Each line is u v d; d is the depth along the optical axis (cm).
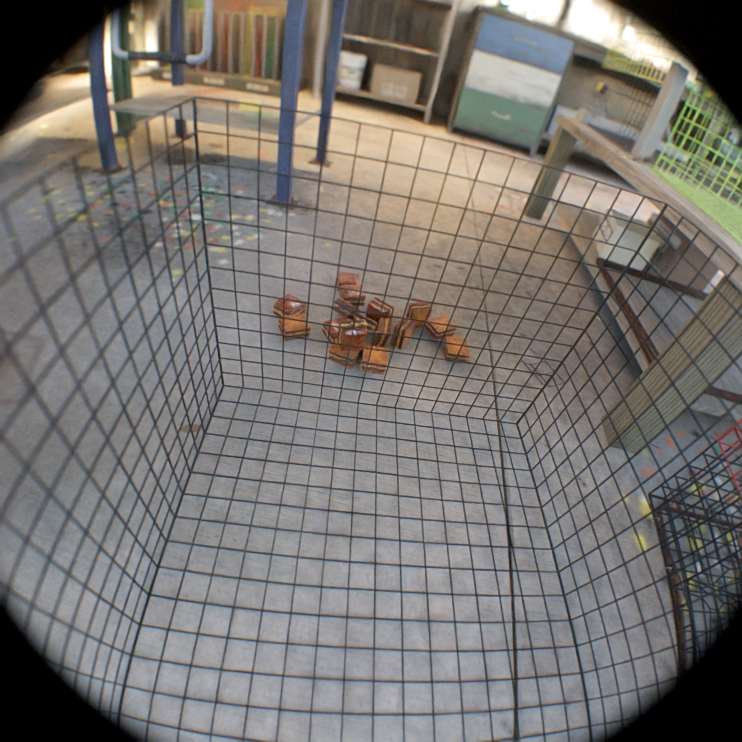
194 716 38.0
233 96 151.7
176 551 51.2
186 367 75.0
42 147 146.2
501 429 79.1
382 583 53.7
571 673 47.9
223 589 49.1
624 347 110.9
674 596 57.7
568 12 249.1
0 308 76.0
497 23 222.7
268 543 54.7
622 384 97.7
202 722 37.8
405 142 233.4
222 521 55.4
